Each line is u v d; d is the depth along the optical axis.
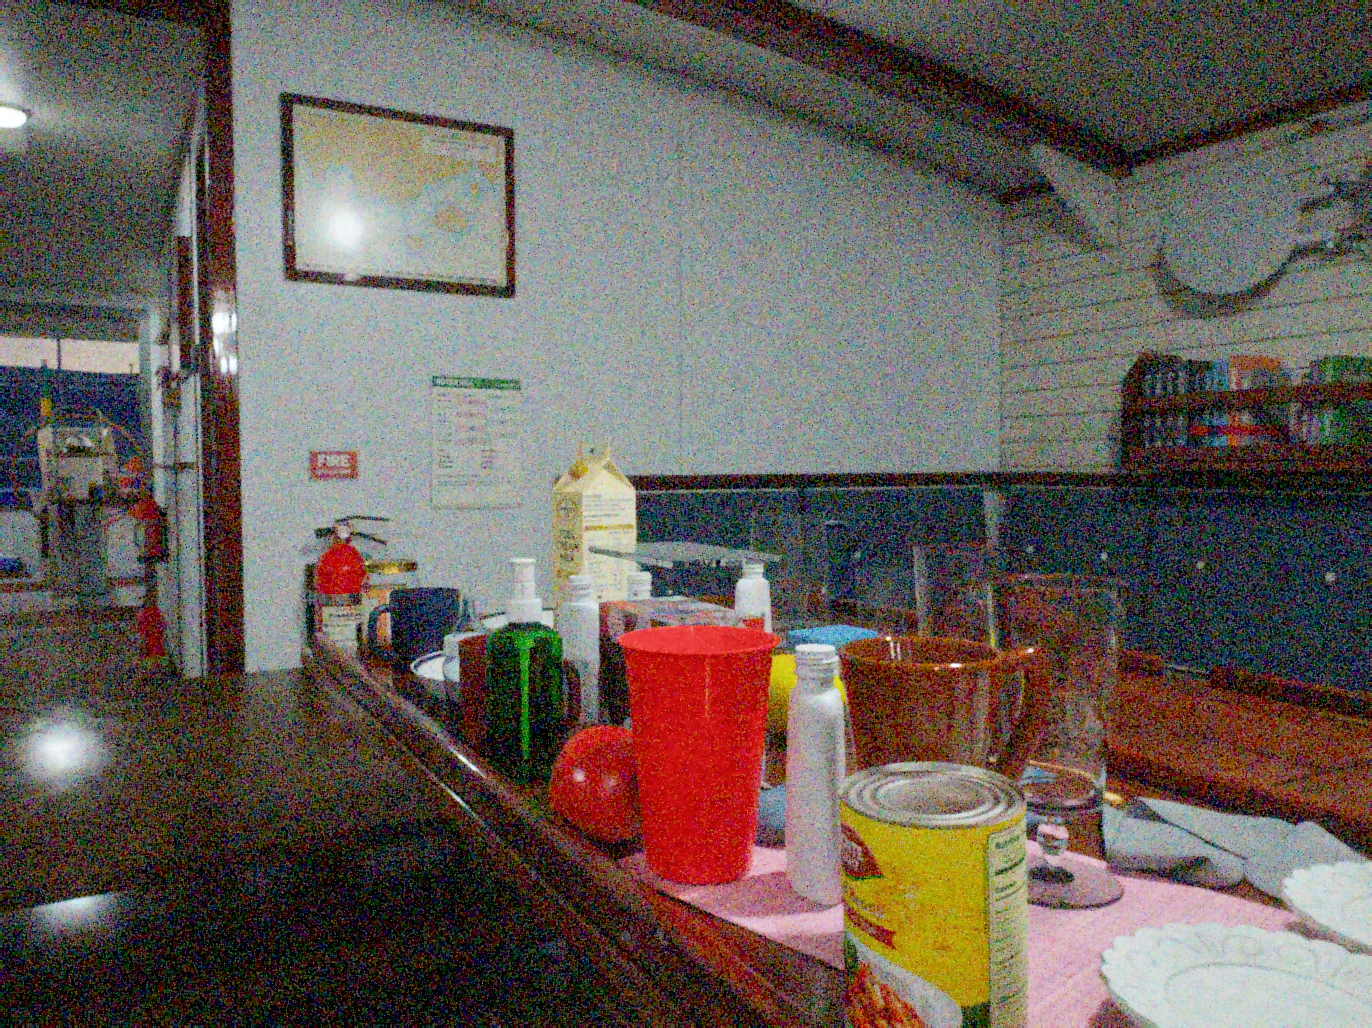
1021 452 3.109
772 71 2.547
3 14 2.440
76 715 1.806
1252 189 2.364
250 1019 1.838
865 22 2.261
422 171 2.296
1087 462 2.900
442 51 2.318
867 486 2.883
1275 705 1.019
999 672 0.480
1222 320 2.539
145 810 1.564
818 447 2.853
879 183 2.920
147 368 6.401
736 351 2.715
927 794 0.434
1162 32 2.159
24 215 4.391
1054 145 2.644
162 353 4.821
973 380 3.119
